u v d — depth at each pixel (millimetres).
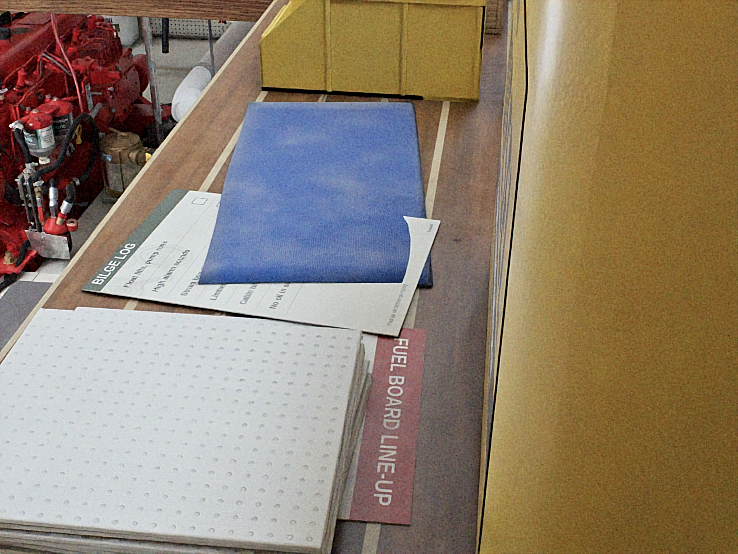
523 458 271
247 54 946
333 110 813
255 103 826
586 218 219
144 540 379
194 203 667
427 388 498
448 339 535
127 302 565
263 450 414
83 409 436
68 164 3098
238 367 464
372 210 657
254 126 783
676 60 190
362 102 830
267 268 589
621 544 262
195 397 444
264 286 575
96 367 463
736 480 244
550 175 225
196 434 422
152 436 421
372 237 624
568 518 265
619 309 224
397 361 516
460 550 404
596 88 204
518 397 265
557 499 265
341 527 415
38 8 1376
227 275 583
